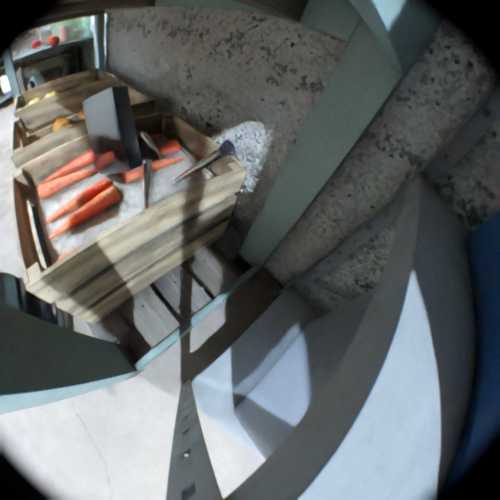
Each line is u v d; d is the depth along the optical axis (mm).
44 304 422
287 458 53
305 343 451
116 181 388
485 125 118
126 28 449
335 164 302
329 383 81
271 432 218
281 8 144
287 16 161
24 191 285
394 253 136
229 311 650
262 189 548
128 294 447
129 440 368
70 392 141
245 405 386
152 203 386
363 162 317
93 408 380
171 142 449
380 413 52
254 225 546
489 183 163
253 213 629
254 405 352
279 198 433
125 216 355
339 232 449
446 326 85
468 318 99
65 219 311
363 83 192
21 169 257
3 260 452
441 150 177
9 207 543
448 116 168
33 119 384
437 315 86
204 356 559
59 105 433
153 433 401
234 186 440
